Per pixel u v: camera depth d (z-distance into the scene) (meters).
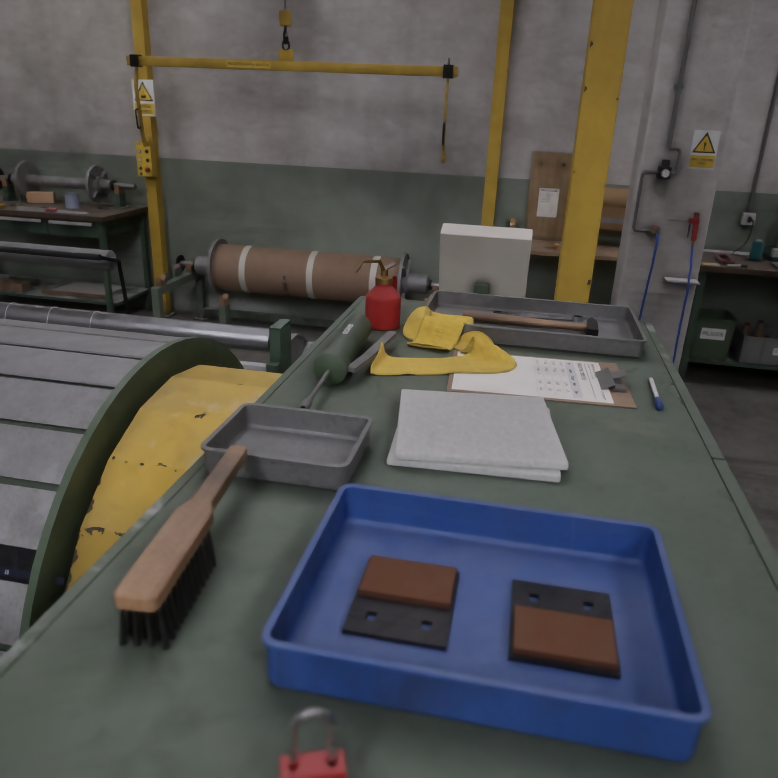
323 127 5.409
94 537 1.110
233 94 5.451
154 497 1.132
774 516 3.375
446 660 0.611
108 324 2.477
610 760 0.527
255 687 0.579
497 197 5.345
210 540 0.715
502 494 0.889
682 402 1.204
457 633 0.643
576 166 1.810
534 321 1.564
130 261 6.141
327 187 5.570
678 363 3.994
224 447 0.958
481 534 0.783
